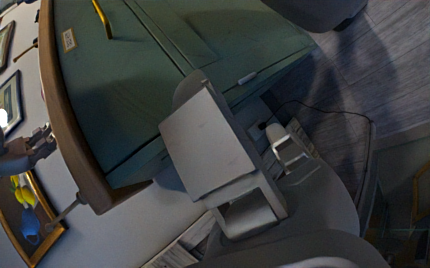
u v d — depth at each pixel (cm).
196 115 5.1
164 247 45.0
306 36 45.9
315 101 72.6
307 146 84.8
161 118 17.5
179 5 26.1
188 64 21.4
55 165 35.5
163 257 38.2
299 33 45.1
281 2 5.0
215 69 23.1
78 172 10.2
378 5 25.4
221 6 31.6
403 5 17.8
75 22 14.8
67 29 13.9
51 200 30.4
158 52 20.0
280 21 42.1
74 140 10.9
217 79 22.6
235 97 22.8
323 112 72.4
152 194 50.5
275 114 86.6
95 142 13.4
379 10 26.3
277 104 90.0
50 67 10.5
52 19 12.4
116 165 14.0
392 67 34.3
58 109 10.5
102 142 13.7
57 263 20.8
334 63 53.8
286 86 81.1
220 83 22.6
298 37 41.8
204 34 25.6
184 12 25.8
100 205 10.3
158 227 47.1
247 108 80.3
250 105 81.8
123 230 41.1
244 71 25.4
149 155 15.7
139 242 41.9
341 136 70.7
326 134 78.0
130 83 17.0
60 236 26.0
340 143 73.3
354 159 70.1
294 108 85.8
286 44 35.8
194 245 45.9
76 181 9.9
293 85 77.3
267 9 42.1
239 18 32.4
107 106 15.0
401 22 22.2
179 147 5.2
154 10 22.3
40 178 30.1
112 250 36.0
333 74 57.1
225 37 27.6
